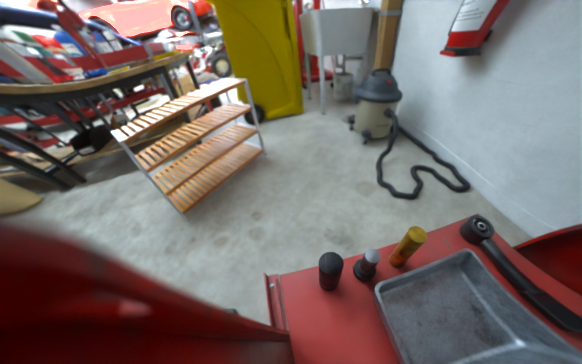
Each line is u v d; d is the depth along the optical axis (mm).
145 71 1007
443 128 1048
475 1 587
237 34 1171
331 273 240
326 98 2033
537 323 196
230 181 1172
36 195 1284
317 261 753
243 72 1377
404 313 262
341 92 1888
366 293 297
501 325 226
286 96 1632
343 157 1222
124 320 63
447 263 286
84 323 56
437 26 859
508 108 668
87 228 1011
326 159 1224
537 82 583
